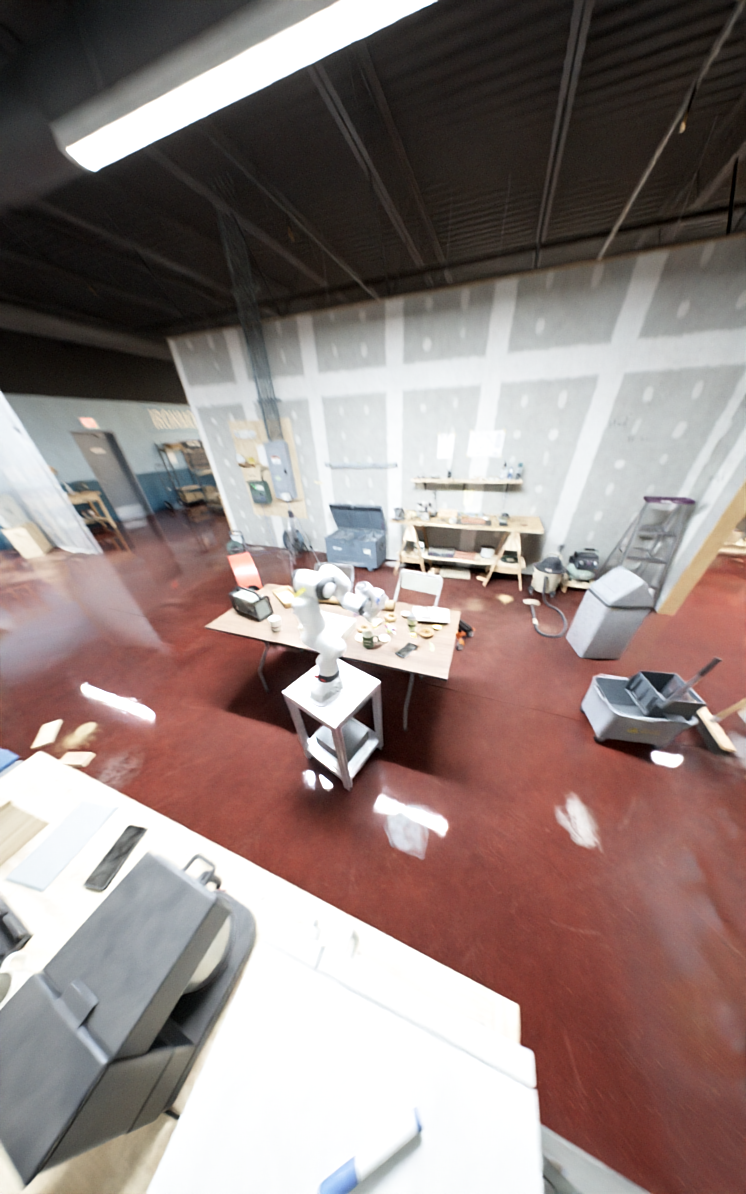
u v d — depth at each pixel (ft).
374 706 5.723
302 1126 1.203
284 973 1.545
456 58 6.949
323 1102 1.245
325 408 13.169
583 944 4.093
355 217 12.110
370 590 5.033
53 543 20.236
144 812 3.024
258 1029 1.402
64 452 22.058
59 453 21.818
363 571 15.146
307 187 10.513
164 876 1.748
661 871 4.728
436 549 14.526
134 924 1.579
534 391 10.468
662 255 8.015
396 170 9.919
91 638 10.786
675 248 7.886
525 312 9.467
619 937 4.138
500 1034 1.857
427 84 7.516
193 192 10.577
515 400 10.784
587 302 8.919
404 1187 1.100
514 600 12.168
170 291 17.678
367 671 8.859
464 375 10.876
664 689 6.452
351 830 5.347
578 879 4.677
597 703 6.542
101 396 23.477
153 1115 1.540
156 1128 1.638
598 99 8.044
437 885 4.668
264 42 3.140
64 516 22.690
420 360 11.066
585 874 4.726
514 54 6.920
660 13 6.348
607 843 5.064
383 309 10.603
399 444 12.969
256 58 3.231
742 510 8.633
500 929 4.239
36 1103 1.143
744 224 13.325
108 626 11.443
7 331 18.641
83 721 7.610
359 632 6.385
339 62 6.978
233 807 5.740
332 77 7.343
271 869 4.905
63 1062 1.217
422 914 4.395
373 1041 1.365
